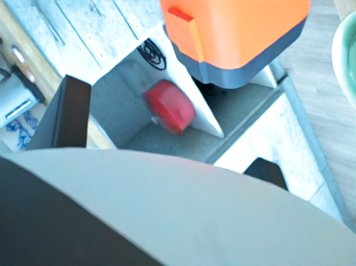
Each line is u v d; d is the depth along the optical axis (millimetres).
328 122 2181
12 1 1384
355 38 261
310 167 2284
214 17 173
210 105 2244
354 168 2287
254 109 2048
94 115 2236
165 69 1930
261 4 181
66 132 60
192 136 2123
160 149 2171
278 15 193
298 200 51
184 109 1942
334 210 2479
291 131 2151
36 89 1715
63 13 1486
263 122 2040
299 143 2200
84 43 1544
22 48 1416
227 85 202
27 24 1425
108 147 1653
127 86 2298
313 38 1841
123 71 2268
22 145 1900
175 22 188
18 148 1892
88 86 71
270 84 2094
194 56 197
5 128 1876
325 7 1668
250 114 2042
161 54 1807
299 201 50
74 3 1491
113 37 1592
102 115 2259
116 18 1582
